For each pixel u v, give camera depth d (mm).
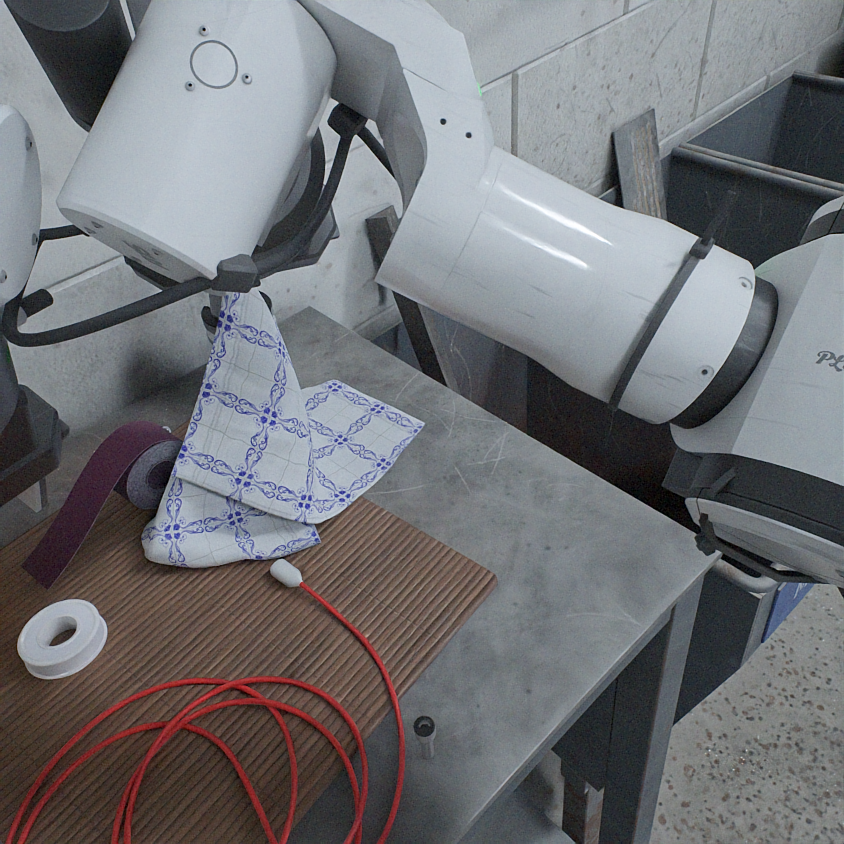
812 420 283
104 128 287
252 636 594
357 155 870
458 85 297
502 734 531
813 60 1493
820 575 319
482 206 296
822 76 1398
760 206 1224
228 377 598
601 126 1149
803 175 1173
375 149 374
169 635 601
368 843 491
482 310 312
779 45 1388
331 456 722
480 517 663
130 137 281
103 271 731
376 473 705
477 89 303
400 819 499
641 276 301
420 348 968
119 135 283
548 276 301
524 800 1154
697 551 624
